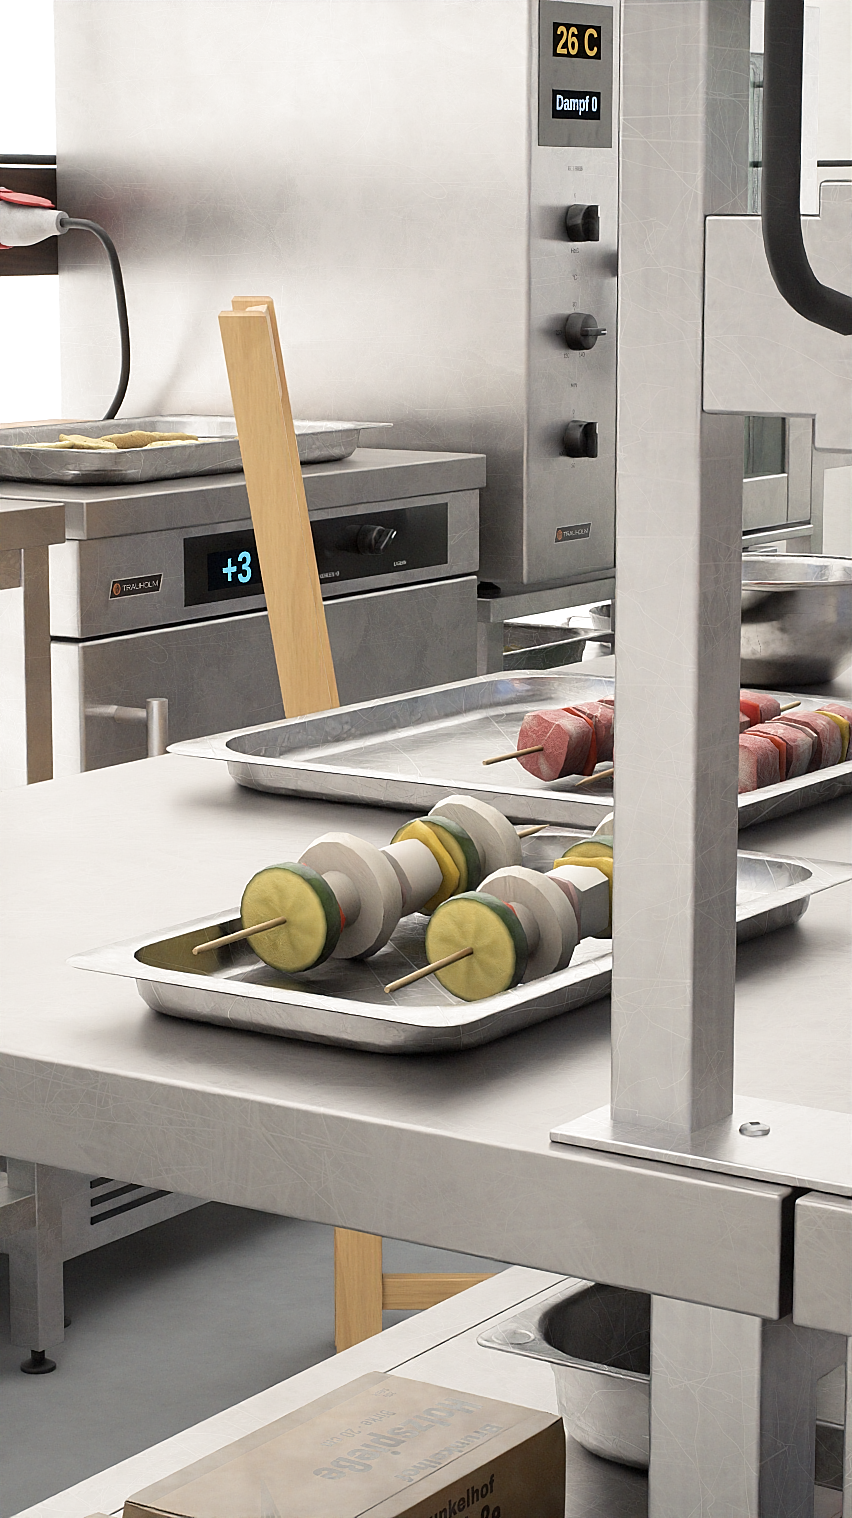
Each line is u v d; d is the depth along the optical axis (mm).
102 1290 3598
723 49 973
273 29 3993
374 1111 1060
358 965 1259
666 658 1001
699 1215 987
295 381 4049
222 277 4090
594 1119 1037
